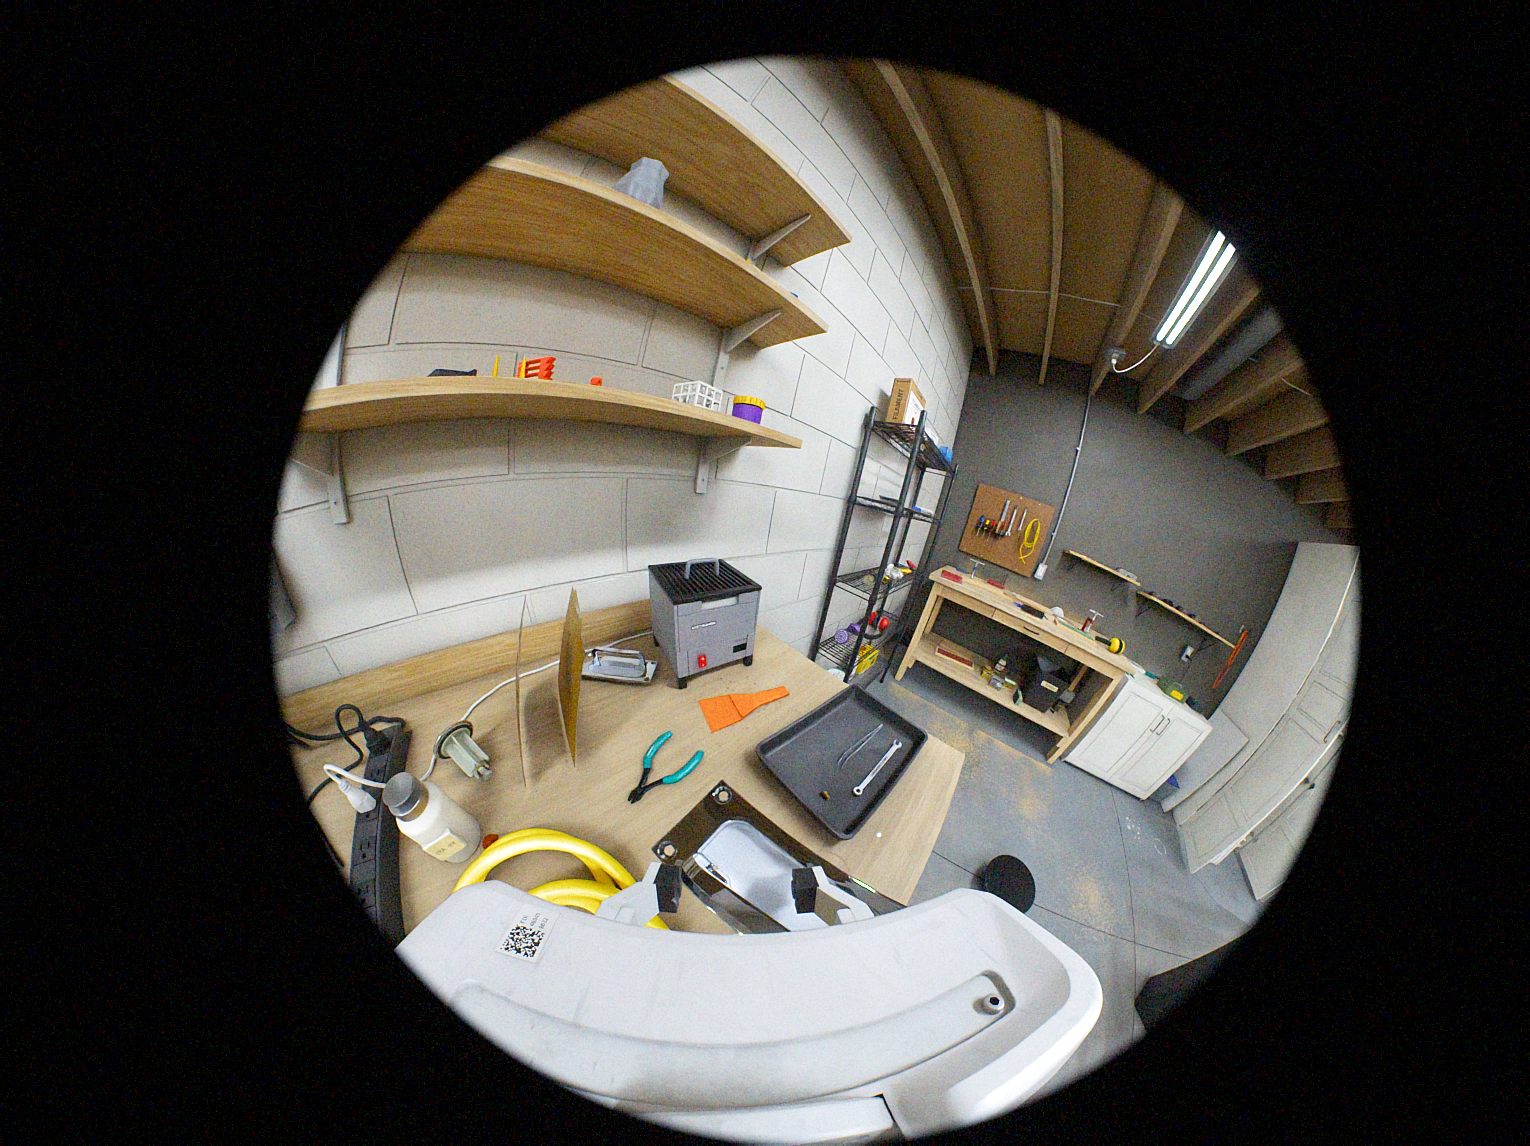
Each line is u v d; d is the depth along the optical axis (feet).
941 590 5.506
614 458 1.216
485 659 0.888
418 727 0.434
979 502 6.096
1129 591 4.074
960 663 6.186
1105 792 3.385
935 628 7.677
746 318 1.123
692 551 1.944
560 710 0.979
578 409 0.726
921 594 7.759
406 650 0.489
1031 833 2.869
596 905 0.350
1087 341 2.664
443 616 0.670
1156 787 2.650
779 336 1.327
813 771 1.117
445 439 0.451
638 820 0.708
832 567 3.729
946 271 2.586
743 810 0.413
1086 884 1.770
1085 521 4.545
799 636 3.790
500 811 0.458
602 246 0.384
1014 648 6.272
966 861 2.578
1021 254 1.655
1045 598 5.551
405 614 0.475
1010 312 3.128
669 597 1.185
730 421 1.107
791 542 2.832
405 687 0.462
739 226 0.777
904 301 2.310
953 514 6.674
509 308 0.375
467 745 0.510
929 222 1.685
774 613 3.111
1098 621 4.705
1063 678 4.740
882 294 2.009
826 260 1.360
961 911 0.177
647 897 0.198
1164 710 2.732
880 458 3.535
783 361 1.724
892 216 1.344
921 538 6.812
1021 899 1.719
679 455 1.531
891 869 0.731
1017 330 3.560
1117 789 3.387
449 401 0.283
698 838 0.355
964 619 7.070
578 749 0.855
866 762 1.210
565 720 0.877
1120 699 3.442
